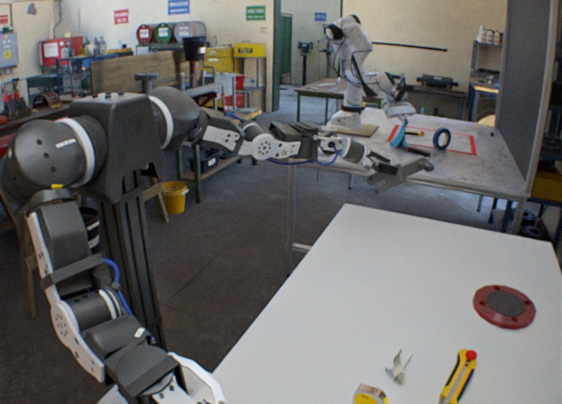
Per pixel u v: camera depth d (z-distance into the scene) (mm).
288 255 2287
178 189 3167
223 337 1858
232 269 2403
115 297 504
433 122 2909
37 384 1462
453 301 902
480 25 4974
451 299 910
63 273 471
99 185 589
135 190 677
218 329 1909
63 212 487
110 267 723
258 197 3402
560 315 819
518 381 651
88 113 581
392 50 5609
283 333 813
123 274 713
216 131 809
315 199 3384
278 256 2550
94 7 7305
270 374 707
